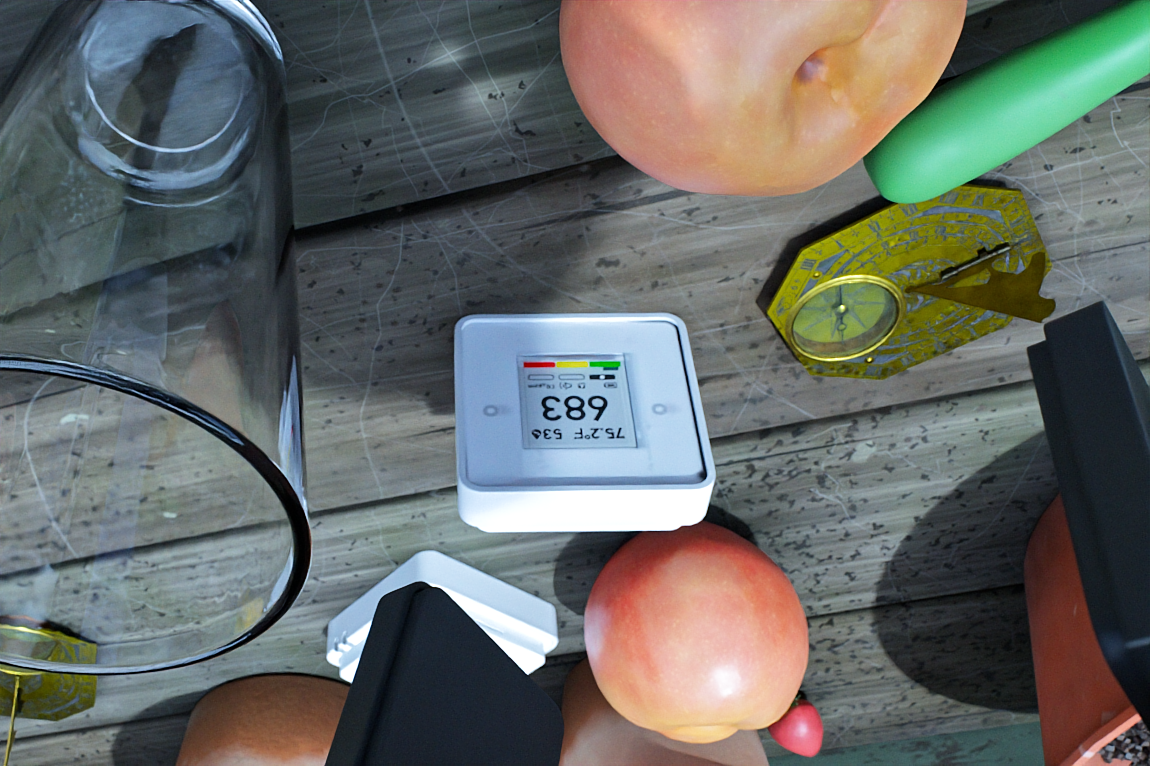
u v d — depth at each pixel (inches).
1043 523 17.56
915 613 19.78
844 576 18.96
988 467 16.98
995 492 17.41
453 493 17.34
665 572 16.21
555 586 19.05
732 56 8.69
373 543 18.13
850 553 18.49
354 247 13.82
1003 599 19.51
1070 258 14.09
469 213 13.48
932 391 15.77
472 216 13.51
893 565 18.75
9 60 11.98
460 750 5.61
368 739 5.26
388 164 12.97
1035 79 10.68
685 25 8.72
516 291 14.36
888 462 16.87
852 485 17.24
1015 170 13.14
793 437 16.45
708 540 16.52
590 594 17.63
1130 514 3.50
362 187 13.20
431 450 16.52
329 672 20.94
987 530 18.10
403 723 5.36
